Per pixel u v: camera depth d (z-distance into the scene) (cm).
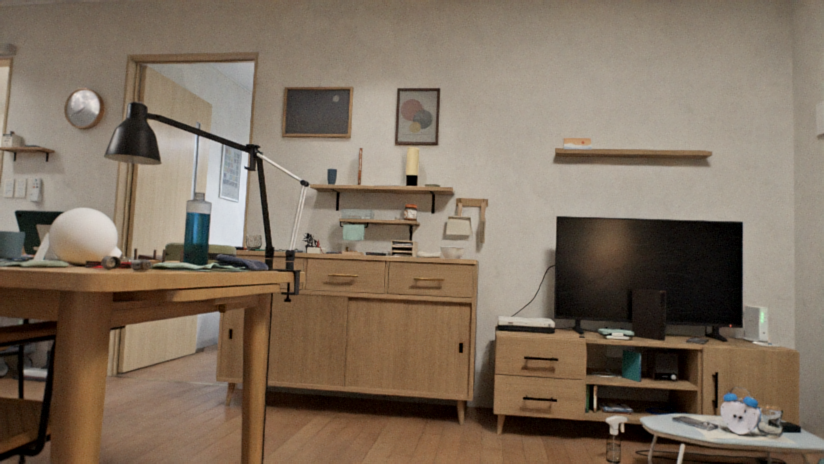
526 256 291.3
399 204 302.5
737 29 285.4
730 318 253.9
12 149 327.6
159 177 359.8
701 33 287.7
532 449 222.6
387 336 259.2
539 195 292.7
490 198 296.1
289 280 148.7
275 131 315.3
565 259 265.9
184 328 395.8
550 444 230.0
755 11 284.8
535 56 298.5
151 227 353.1
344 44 313.6
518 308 289.9
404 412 271.9
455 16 306.1
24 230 145.5
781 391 223.5
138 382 310.0
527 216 292.8
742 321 253.2
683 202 282.7
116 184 325.5
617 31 293.6
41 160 334.5
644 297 249.7
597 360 273.4
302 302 263.9
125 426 228.6
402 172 303.6
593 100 292.6
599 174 289.4
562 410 234.5
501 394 238.4
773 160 278.3
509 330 254.6
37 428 93.4
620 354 281.3
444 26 306.6
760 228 276.7
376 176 305.4
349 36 313.6
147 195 347.8
